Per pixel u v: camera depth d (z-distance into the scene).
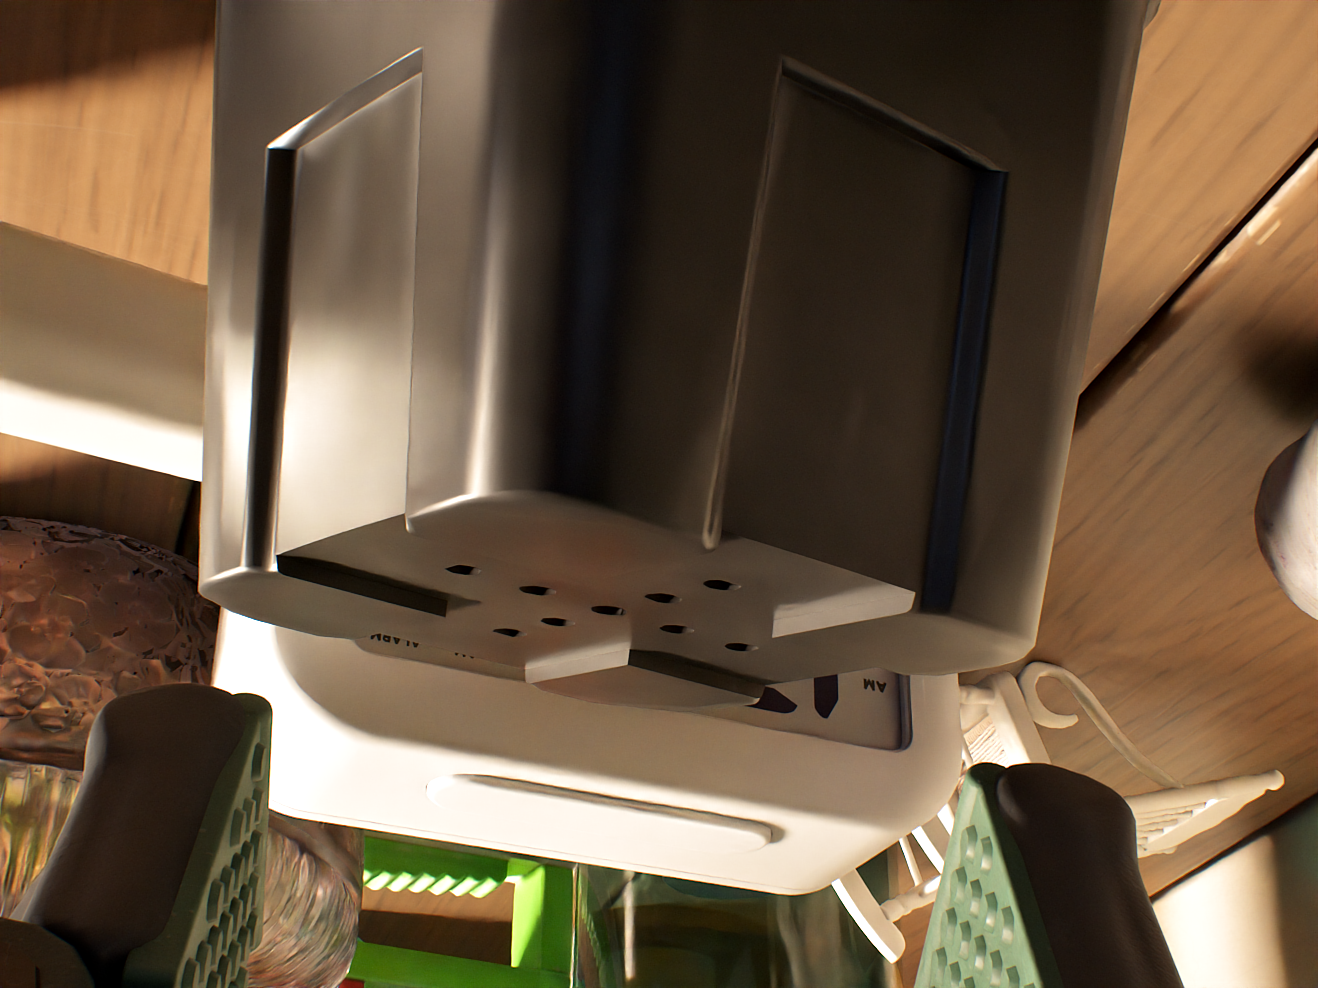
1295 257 0.344
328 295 0.201
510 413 0.171
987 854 0.157
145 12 0.296
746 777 0.358
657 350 0.174
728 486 0.180
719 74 0.180
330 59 0.203
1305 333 0.363
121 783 0.149
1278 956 0.582
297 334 0.205
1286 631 0.467
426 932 0.664
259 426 0.205
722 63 0.181
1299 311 0.358
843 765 0.366
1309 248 0.342
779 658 0.224
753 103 0.182
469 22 0.183
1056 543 0.432
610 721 0.350
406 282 0.189
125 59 0.304
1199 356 0.370
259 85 0.216
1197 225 0.337
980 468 0.197
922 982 0.173
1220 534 0.427
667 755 0.353
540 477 0.169
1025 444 0.201
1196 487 0.411
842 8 0.190
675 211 0.176
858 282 0.191
